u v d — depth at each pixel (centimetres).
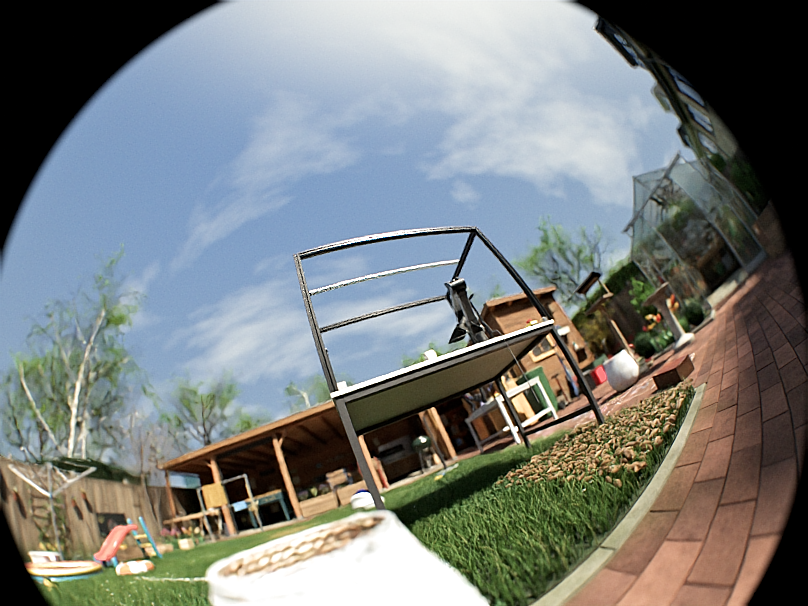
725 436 24.4
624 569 24.7
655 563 19.4
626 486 47.1
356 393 106.5
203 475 690.1
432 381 143.7
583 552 39.3
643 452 50.7
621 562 27.1
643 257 281.2
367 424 178.7
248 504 560.8
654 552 22.0
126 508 292.5
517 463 163.2
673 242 299.1
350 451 976.9
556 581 35.6
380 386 109.0
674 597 9.8
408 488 343.2
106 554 92.2
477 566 62.1
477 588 49.4
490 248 162.9
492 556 57.7
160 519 348.5
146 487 383.7
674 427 54.9
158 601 47.6
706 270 232.1
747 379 24.3
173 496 492.9
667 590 12.1
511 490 106.4
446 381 157.4
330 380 107.3
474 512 106.7
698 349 93.6
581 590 28.0
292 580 16.8
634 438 67.9
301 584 16.4
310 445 941.7
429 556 23.6
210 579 16.7
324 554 41.2
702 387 54.9
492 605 39.1
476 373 173.0
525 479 120.9
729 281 141.2
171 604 48.2
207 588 73.2
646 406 83.6
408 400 161.8
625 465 53.5
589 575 30.6
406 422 1038.9
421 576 20.2
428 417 800.4
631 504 42.0
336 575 18.2
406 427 1030.9
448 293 243.7
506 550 51.2
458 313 146.2
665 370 96.4
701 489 22.4
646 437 56.7
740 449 16.1
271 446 703.0
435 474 378.4
